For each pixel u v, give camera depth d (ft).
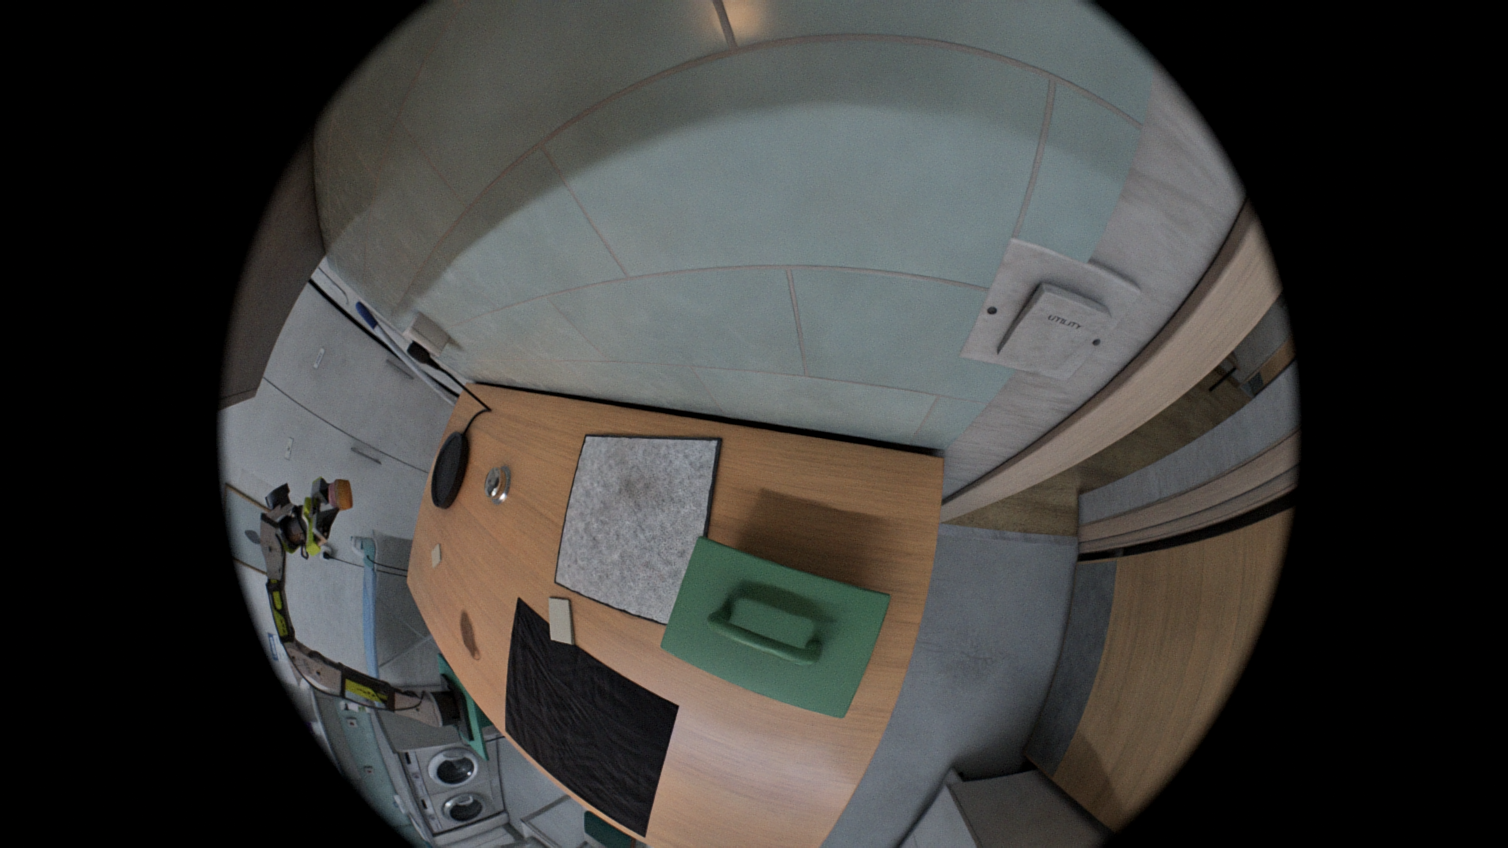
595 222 0.403
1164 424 2.379
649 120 0.233
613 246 0.456
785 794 0.507
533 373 1.247
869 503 0.887
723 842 0.395
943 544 3.202
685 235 0.416
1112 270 0.195
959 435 0.772
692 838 0.409
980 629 2.607
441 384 3.100
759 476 1.003
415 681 2.099
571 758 0.619
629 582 0.926
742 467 1.030
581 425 1.287
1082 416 0.465
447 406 3.085
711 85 0.188
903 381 0.631
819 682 0.534
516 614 0.957
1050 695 1.702
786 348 0.645
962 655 2.533
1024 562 2.764
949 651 2.611
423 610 1.078
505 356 1.124
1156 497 1.266
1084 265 0.215
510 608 0.978
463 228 0.391
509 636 0.917
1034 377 0.480
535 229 0.417
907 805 1.579
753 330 0.615
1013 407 0.599
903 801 1.642
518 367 1.223
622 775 0.584
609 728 0.693
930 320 0.447
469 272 0.550
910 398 0.684
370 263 0.441
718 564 0.704
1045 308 0.289
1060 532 2.722
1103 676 1.048
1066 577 2.438
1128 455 2.619
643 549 0.967
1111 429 0.433
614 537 1.008
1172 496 1.016
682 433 1.138
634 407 1.386
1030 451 0.709
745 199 0.338
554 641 0.880
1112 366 0.333
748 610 0.643
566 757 0.621
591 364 0.979
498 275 0.561
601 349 0.854
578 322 0.729
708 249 0.437
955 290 0.372
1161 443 2.323
